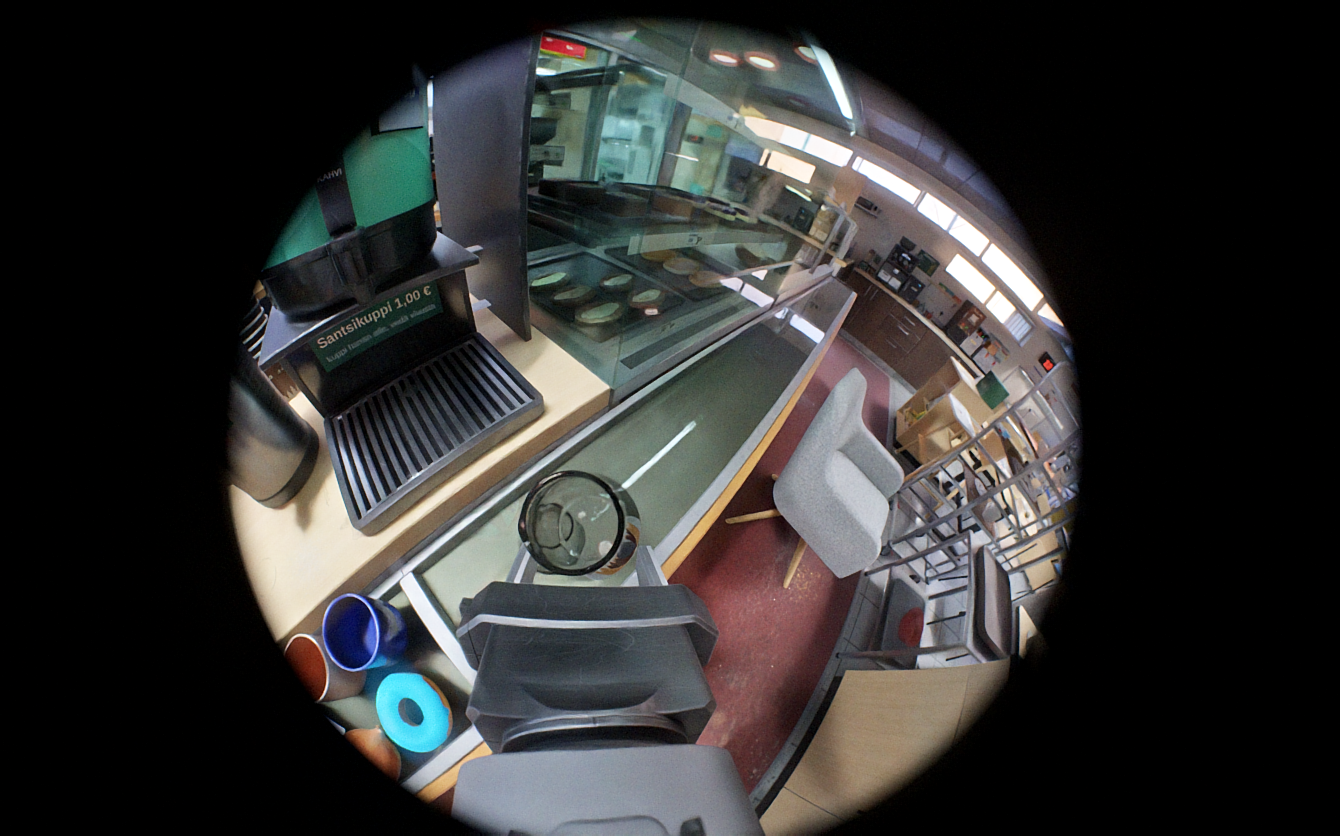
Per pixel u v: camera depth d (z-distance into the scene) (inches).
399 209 6.84
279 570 6.27
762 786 25.39
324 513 8.83
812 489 34.13
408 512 10.54
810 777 21.78
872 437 41.12
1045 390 68.23
